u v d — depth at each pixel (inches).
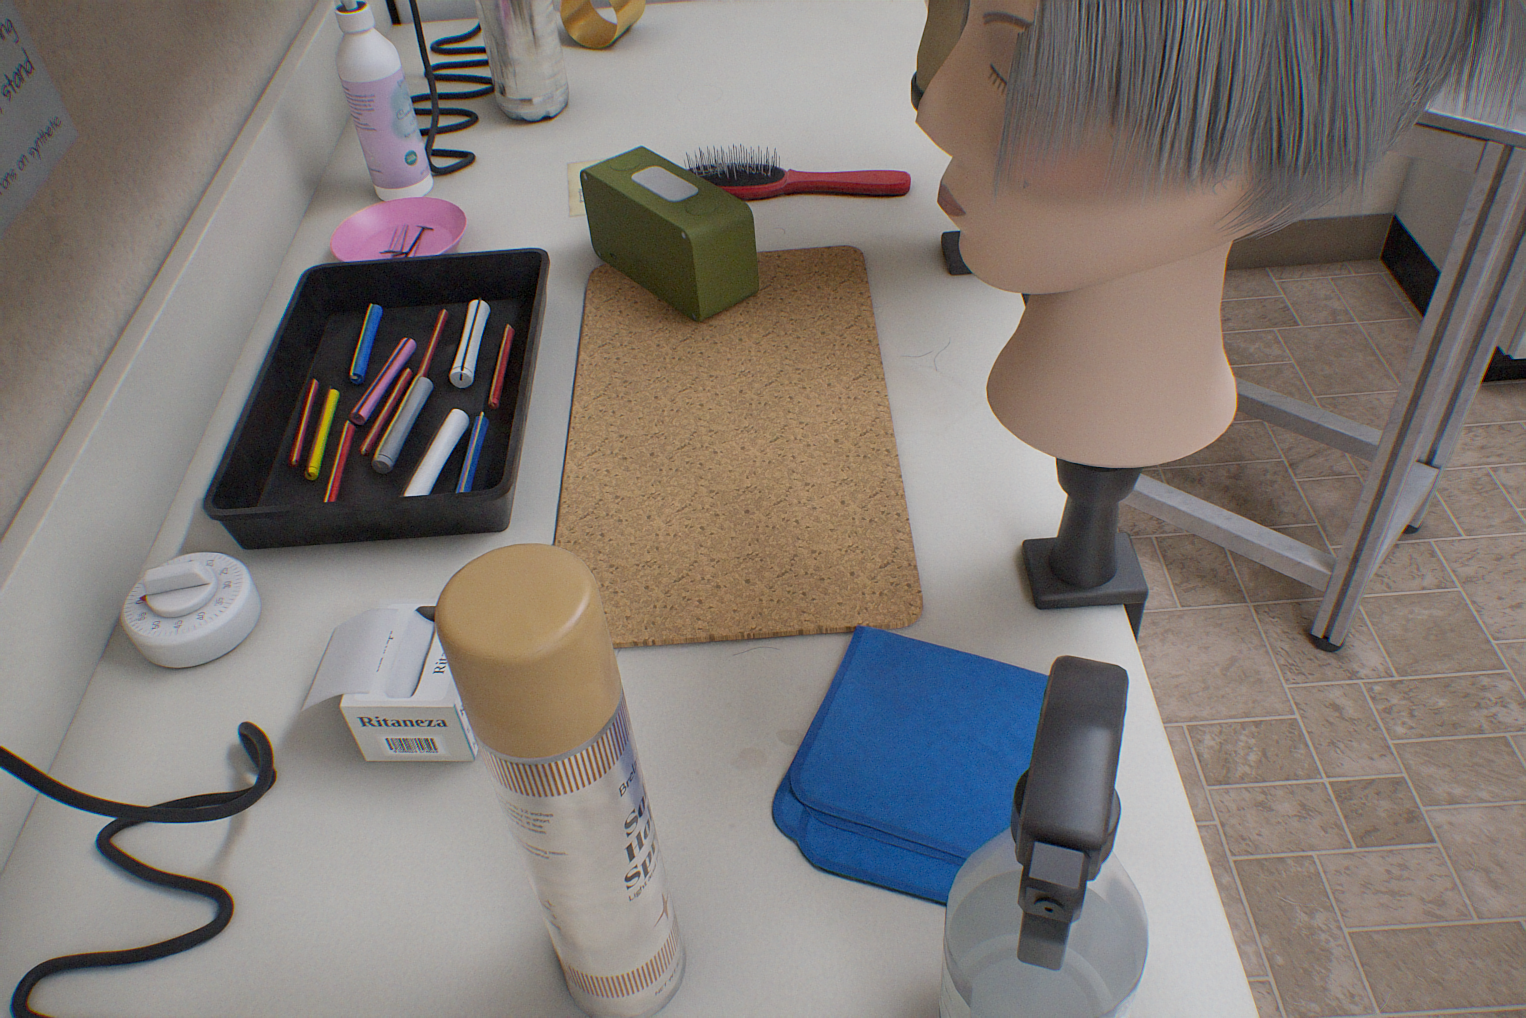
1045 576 27.31
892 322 35.44
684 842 23.61
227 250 36.02
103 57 31.46
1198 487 78.45
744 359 34.28
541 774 16.14
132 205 32.37
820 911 22.40
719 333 35.26
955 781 23.99
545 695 15.13
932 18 32.12
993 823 23.27
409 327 36.73
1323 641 67.99
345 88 39.85
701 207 34.33
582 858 17.59
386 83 39.67
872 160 42.38
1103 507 25.56
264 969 22.29
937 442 31.53
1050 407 22.74
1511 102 17.64
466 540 30.05
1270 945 56.47
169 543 30.68
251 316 37.34
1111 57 16.78
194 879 23.48
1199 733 65.04
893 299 36.27
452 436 32.02
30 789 25.13
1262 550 67.28
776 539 29.09
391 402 33.63
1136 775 24.03
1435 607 70.13
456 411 32.51
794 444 31.53
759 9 52.50
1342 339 88.45
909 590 27.64
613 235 37.04
